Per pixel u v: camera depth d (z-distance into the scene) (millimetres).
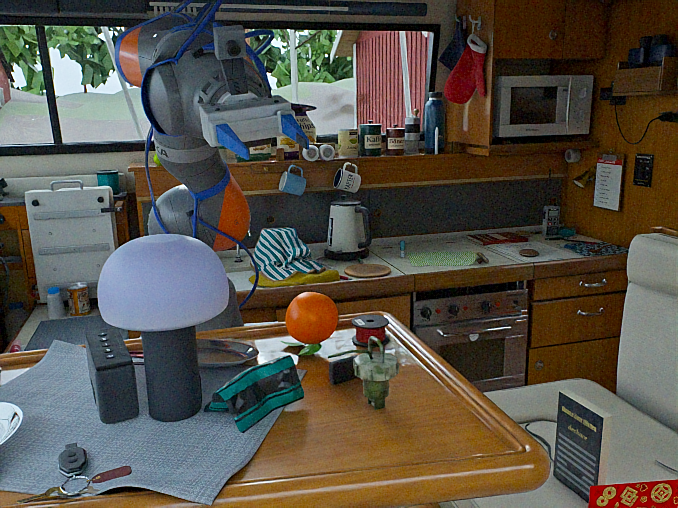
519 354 2260
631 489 1001
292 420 898
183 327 828
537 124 2513
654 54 2153
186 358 886
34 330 2102
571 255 2358
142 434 864
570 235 2712
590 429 1066
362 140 2587
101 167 2470
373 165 2526
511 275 2168
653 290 1428
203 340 1175
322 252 2502
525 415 1427
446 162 2614
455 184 2649
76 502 696
